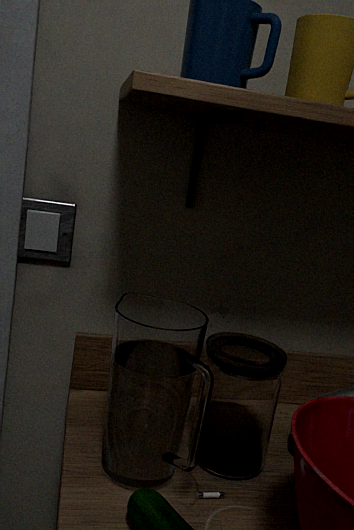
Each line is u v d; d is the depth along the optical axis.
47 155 0.698
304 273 0.802
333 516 0.379
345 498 0.362
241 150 0.738
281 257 0.789
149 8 0.672
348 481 0.554
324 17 0.571
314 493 0.400
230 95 0.500
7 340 0.740
